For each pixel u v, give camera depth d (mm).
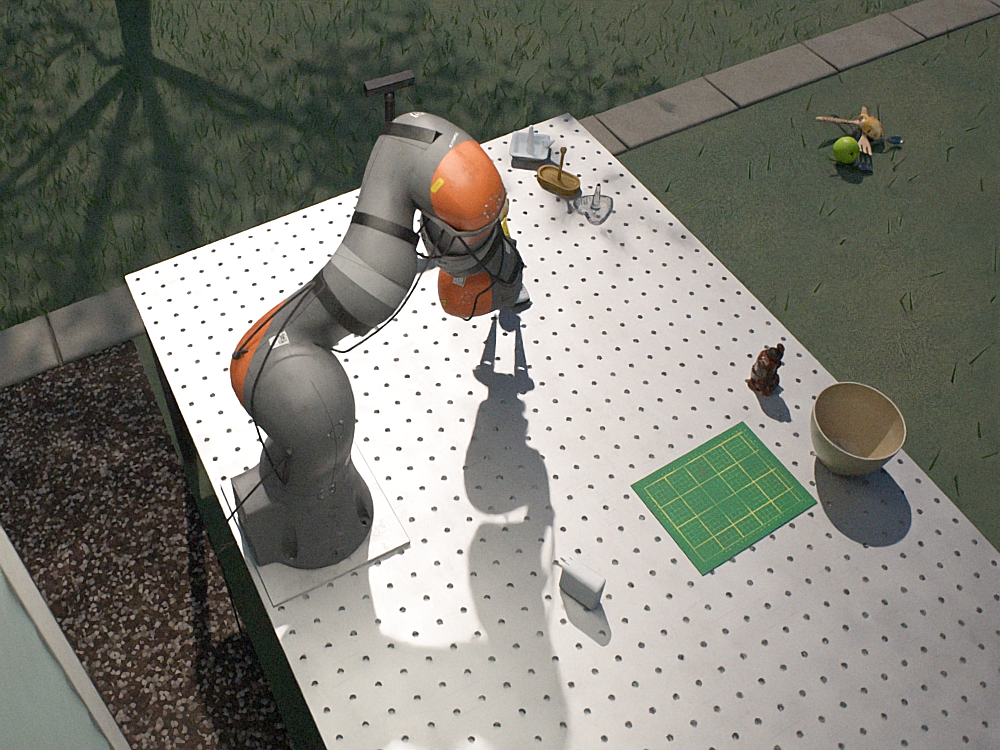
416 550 1833
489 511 1877
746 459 1909
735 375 2051
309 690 1667
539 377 2083
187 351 2194
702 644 1683
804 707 1581
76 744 1088
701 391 2030
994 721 1530
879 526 1791
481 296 1847
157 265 2382
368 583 1794
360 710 1639
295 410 1530
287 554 1818
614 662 1662
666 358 2094
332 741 1607
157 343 2215
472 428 2008
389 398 2072
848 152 3475
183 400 2103
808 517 1817
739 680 1622
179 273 2359
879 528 1788
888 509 1813
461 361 2125
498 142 2612
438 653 1697
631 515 1849
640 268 2275
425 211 1549
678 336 2132
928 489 1834
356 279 1526
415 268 1557
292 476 1650
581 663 1666
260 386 1558
